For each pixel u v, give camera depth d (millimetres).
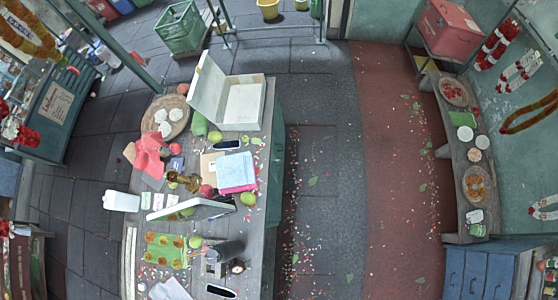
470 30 987
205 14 2321
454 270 1063
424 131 1586
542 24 429
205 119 967
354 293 1294
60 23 2533
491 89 1126
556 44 389
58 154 1848
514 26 566
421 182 1471
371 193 1502
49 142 1691
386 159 1563
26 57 1549
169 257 825
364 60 1877
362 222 1446
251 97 1015
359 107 1720
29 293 1051
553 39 396
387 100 1715
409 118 1640
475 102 1331
